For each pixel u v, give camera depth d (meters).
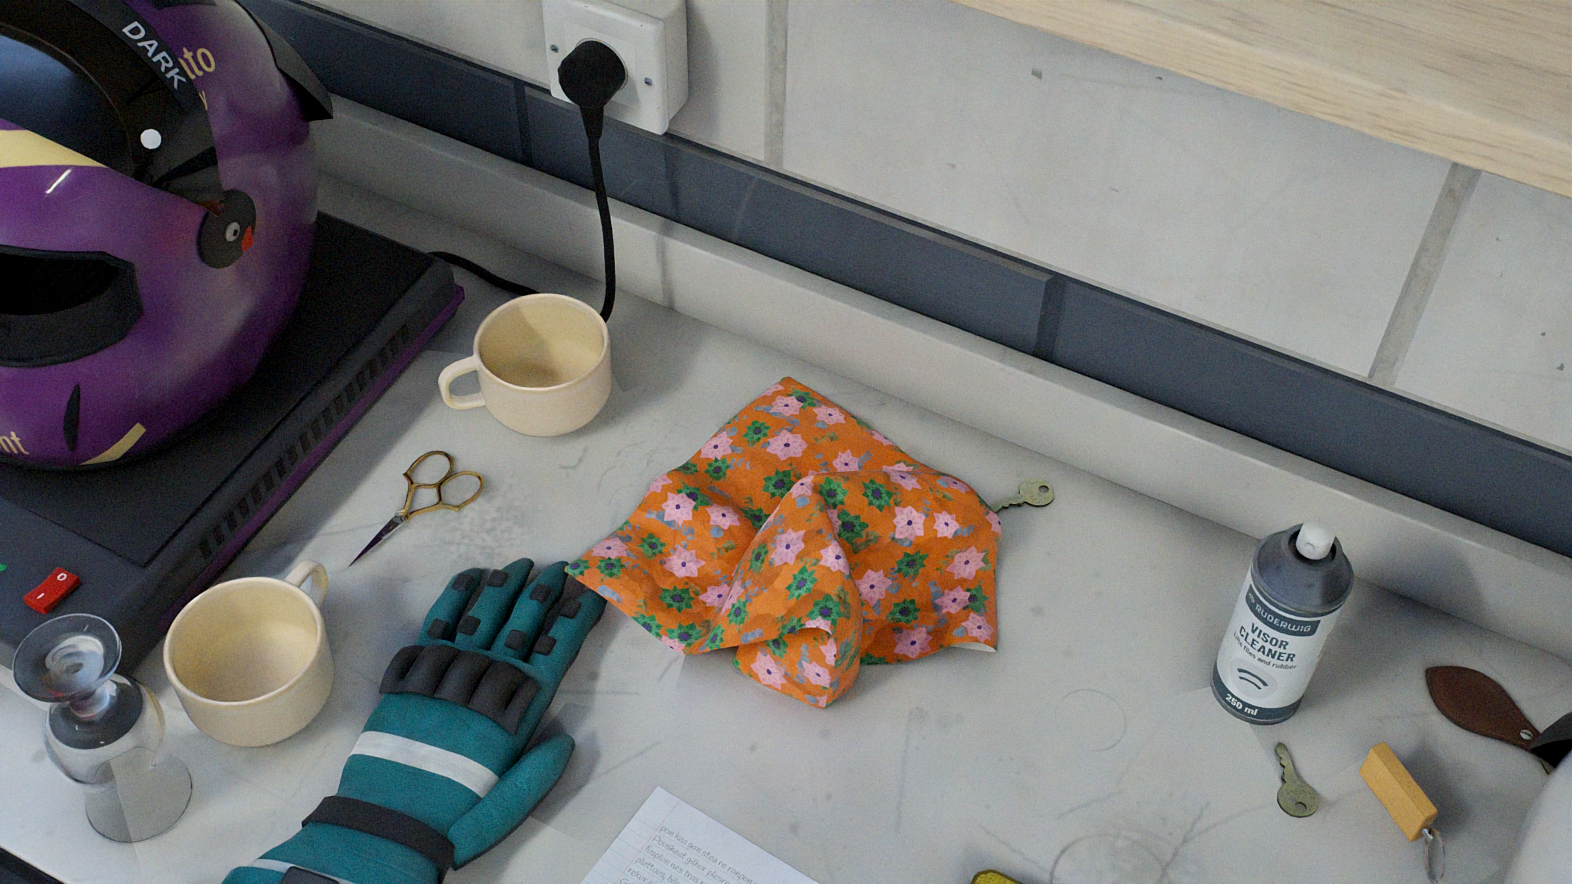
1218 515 1.148
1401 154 0.927
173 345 1.032
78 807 1.007
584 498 1.159
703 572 1.118
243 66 1.021
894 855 0.997
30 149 0.934
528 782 0.991
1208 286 1.050
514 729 1.007
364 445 1.185
